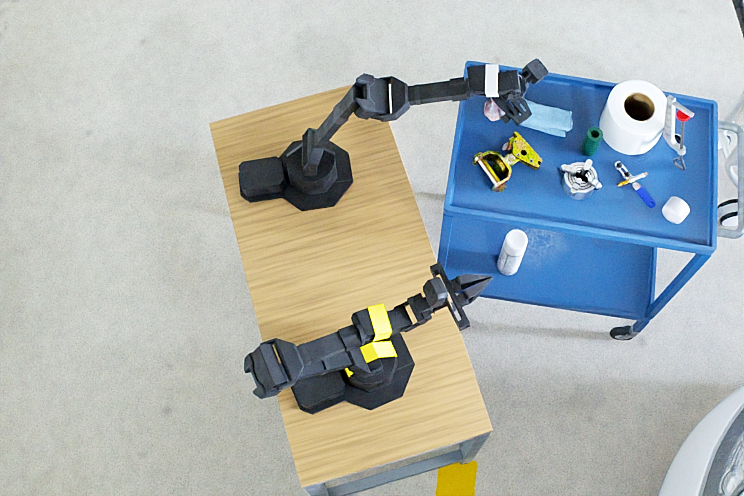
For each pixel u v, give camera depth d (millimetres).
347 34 3189
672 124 1983
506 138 2124
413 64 3138
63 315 2814
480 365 2737
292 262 2221
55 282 2856
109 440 2663
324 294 2189
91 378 2736
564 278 2583
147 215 2939
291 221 2262
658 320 2779
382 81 1962
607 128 2075
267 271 2213
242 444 2657
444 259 2337
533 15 3212
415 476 2615
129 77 3142
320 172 2220
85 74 3152
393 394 2087
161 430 2674
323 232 2249
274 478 2618
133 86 3127
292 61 3151
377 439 2057
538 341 2761
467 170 2094
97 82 3138
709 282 2822
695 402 2678
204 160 3011
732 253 2858
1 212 2954
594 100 2161
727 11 3220
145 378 2735
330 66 3140
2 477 2618
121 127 3065
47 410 2698
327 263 2219
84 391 2720
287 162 2232
